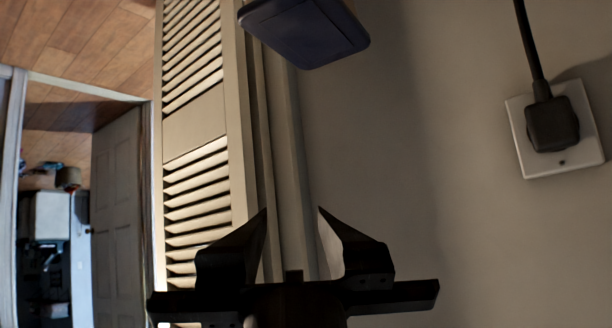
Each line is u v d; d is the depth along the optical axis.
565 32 0.483
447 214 0.568
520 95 0.486
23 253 5.696
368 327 0.632
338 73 0.733
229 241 0.208
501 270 0.509
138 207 2.641
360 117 0.689
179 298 0.198
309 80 0.781
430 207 0.586
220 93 0.749
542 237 0.480
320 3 0.432
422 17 0.629
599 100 0.451
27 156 3.591
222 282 0.200
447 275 0.557
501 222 0.517
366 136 0.676
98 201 3.025
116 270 2.731
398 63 0.650
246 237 0.214
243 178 0.671
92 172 3.155
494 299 0.510
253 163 0.694
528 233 0.492
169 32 0.937
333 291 0.201
